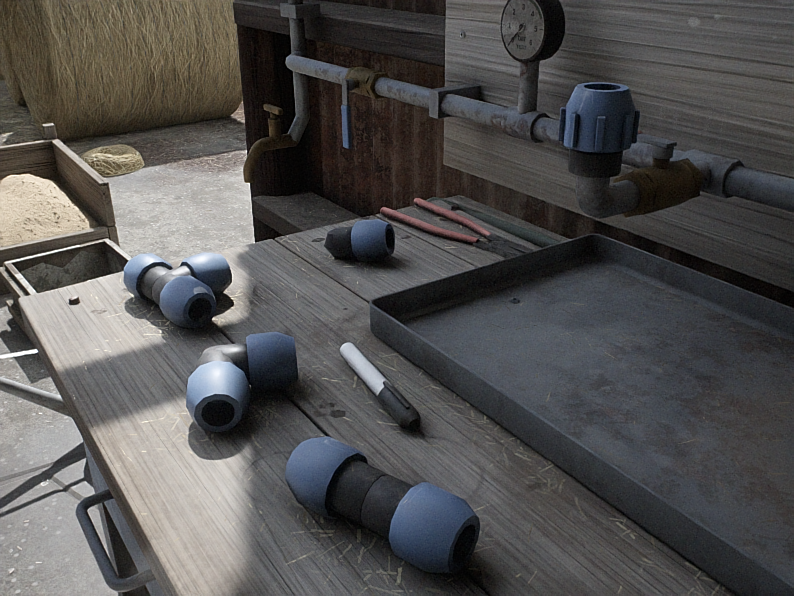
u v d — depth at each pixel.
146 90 4.606
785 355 0.701
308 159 1.906
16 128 5.093
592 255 0.909
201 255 0.813
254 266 0.912
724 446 0.579
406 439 0.599
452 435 0.603
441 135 1.432
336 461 0.501
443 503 0.460
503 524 0.512
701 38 0.750
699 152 0.722
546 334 0.742
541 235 0.957
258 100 1.784
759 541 0.489
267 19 1.562
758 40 0.703
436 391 0.661
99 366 0.705
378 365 0.702
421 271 0.894
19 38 4.749
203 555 0.490
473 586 0.464
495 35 0.990
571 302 0.805
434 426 0.615
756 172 0.676
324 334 0.757
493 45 0.997
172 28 4.523
